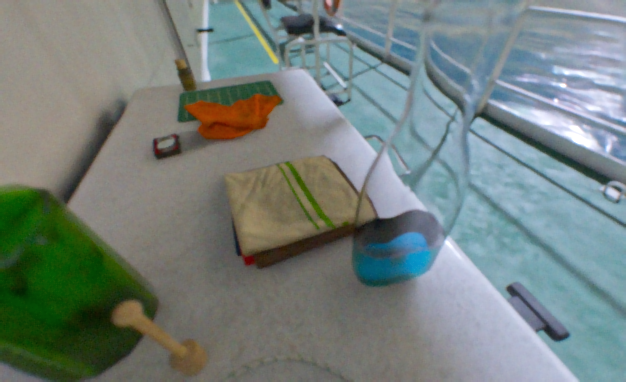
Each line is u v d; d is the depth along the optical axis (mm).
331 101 670
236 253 284
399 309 243
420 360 212
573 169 1349
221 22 4808
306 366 210
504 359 213
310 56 3033
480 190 1240
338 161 423
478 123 1741
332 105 591
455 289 257
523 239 1022
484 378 203
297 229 289
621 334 769
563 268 928
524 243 1008
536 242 1011
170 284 266
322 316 239
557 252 977
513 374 206
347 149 450
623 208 1141
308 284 263
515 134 1624
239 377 206
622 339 760
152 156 443
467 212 1134
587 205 1157
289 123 525
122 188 381
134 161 432
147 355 219
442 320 235
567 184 1263
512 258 958
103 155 447
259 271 275
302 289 259
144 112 574
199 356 205
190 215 338
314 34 1699
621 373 698
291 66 2754
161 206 351
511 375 205
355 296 253
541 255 967
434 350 217
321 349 219
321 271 274
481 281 263
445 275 268
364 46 3279
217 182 388
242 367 208
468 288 257
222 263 283
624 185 1250
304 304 248
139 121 542
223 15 5422
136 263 285
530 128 1579
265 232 286
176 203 355
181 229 320
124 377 208
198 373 208
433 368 208
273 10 5905
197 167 417
